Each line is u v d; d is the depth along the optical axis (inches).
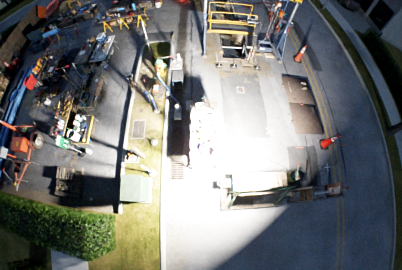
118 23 272.84
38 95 225.43
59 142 157.80
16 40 252.96
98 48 223.29
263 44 257.26
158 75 209.34
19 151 182.51
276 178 159.44
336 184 147.25
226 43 320.22
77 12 288.21
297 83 231.40
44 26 305.88
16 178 175.86
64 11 340.62
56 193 182.69
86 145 203.37
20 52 278.48
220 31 267.54
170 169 198.59
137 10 256.04
